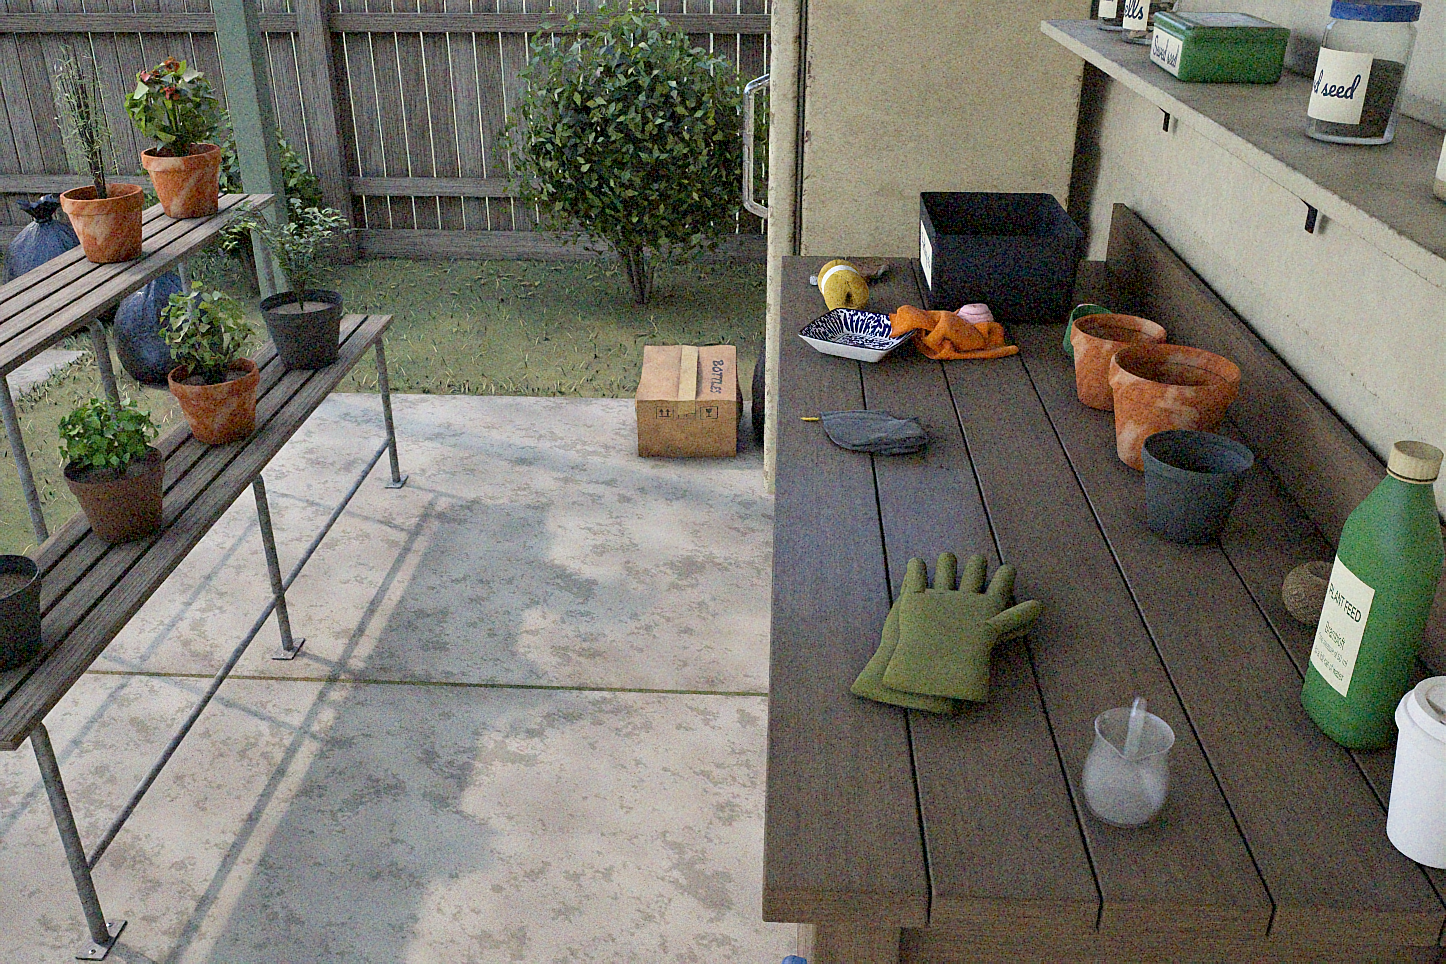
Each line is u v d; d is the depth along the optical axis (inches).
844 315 77.36
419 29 194.34
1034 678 44.39
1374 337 52.16
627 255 189.65
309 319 112.15
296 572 106.33
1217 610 48.37
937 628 45.20
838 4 93.92
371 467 125.24
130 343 158.04
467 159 204.83
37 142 207.37
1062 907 34.91
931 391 68.73
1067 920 35.12
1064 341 73.06
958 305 78.58
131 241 102.61
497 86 199.38
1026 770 39.78
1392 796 36.30
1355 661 39.47
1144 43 69.72
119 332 158.19
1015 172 98.74
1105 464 60.29
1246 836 37.05
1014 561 51.83
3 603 69.35
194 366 98.38
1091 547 52.89
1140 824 37.50
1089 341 64.45
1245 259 66.78
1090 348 64.52
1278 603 48.83
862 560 51.91
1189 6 76.86
